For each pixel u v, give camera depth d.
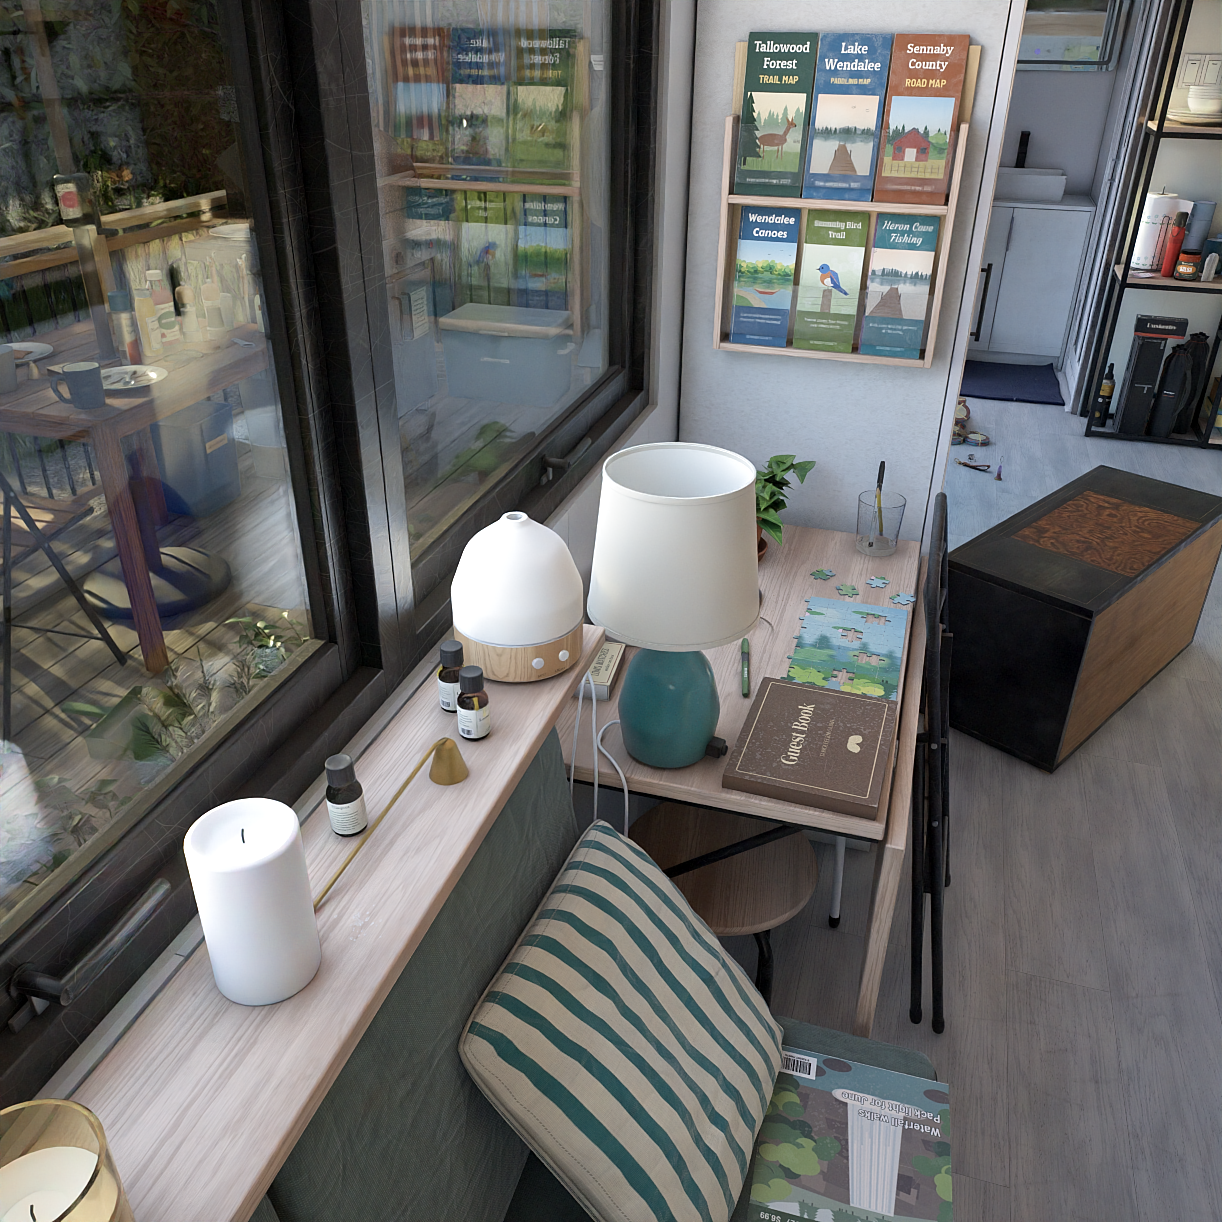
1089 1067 1.820
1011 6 1.522
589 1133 0.997
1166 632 2.811
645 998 1.112
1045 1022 1.901
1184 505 2.820
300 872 0.686
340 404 0.883
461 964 1.003
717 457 1.232
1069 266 5.250
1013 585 2.426
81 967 0.646
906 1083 1.265
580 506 1.468
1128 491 2.901
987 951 2.045
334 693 0.966
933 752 1.610
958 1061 1.828
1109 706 2.672
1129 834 2.344
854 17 1.583
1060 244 5.217
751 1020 1.215
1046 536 2.642
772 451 1.933
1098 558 2.536
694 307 1.854
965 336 1.747
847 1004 1.931
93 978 0.679
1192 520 2.735
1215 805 2.433
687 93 1.679
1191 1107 1.754
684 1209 1.034
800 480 1.812
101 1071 0.659
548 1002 1.034
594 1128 1.000
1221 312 4.494
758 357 1.861
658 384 1.789
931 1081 1.269
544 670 1.040
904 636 1.594
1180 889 2.196
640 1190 1.007
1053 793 2.466
